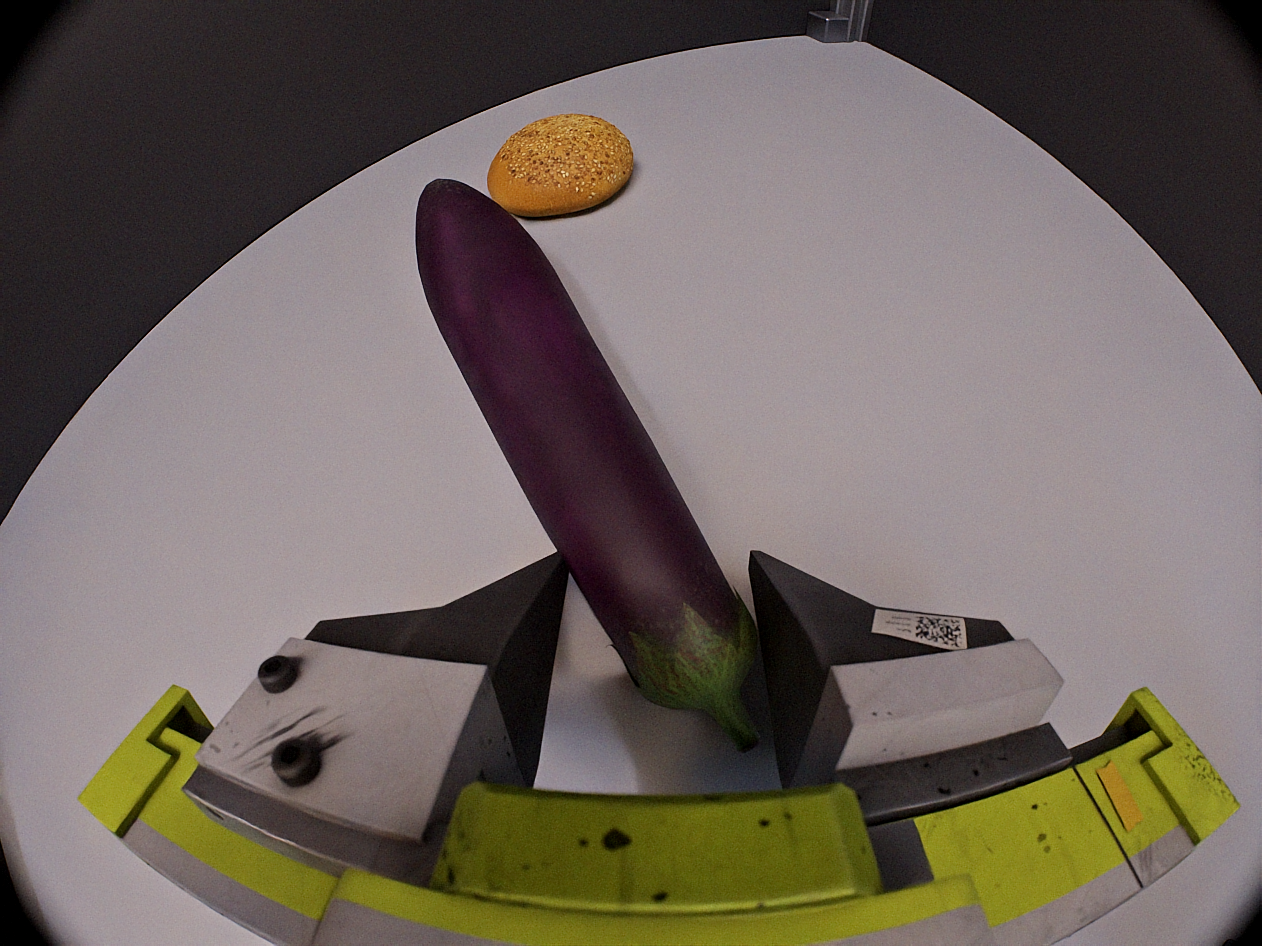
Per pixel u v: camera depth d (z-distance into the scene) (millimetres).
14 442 179
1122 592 121
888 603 133
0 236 89
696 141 229
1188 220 149
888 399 159
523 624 80
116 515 175
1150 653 109
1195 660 102
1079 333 165
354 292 207
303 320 205
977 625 67
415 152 260
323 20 157
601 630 138
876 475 149
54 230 125
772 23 290
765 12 278
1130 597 119
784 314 176
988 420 152
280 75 171
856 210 199
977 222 194
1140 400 149
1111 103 154
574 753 125
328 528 158
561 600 114
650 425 162
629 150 200
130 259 188
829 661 64
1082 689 111
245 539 160
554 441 117
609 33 258
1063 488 139
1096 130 179
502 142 248
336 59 184
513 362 127
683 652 95
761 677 129
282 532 159
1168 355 156
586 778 122
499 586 95
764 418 160
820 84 259
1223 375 148
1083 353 160
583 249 199
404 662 61
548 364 126
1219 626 104
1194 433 139
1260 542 111
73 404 216
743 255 190
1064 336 164
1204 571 115
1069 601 124
